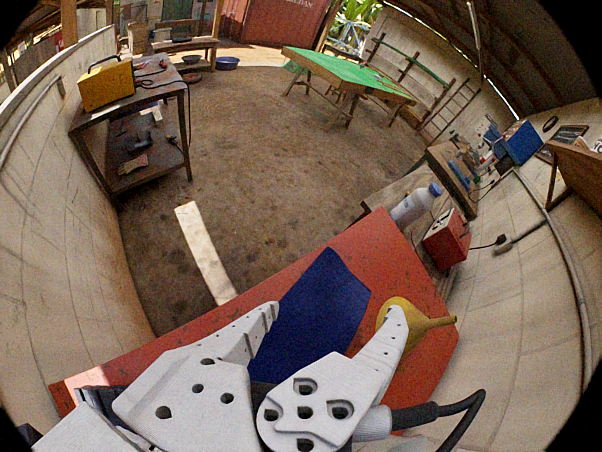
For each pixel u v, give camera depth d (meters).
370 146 2.524
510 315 0.247
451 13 0.852
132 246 1.047
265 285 0.307
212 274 1.156
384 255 0.411
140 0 1.918
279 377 0.237
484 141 0.863
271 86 2.635
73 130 0.442
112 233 0.888
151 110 1.390
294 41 4.787
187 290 1.059
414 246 0.655
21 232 0.145
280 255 1.355
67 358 0.174
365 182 2.046
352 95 1.935
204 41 1.862
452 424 0.149
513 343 0.178
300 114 2.369
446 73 2.594
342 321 0.307
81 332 0.288
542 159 0.410
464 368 0.264
